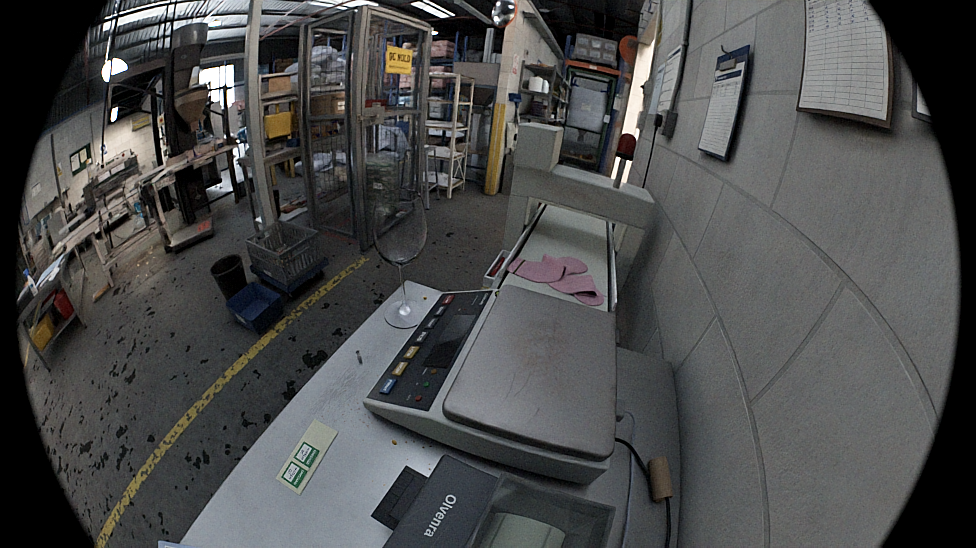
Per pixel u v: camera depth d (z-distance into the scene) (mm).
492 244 2612
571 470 283
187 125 1920
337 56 3618
